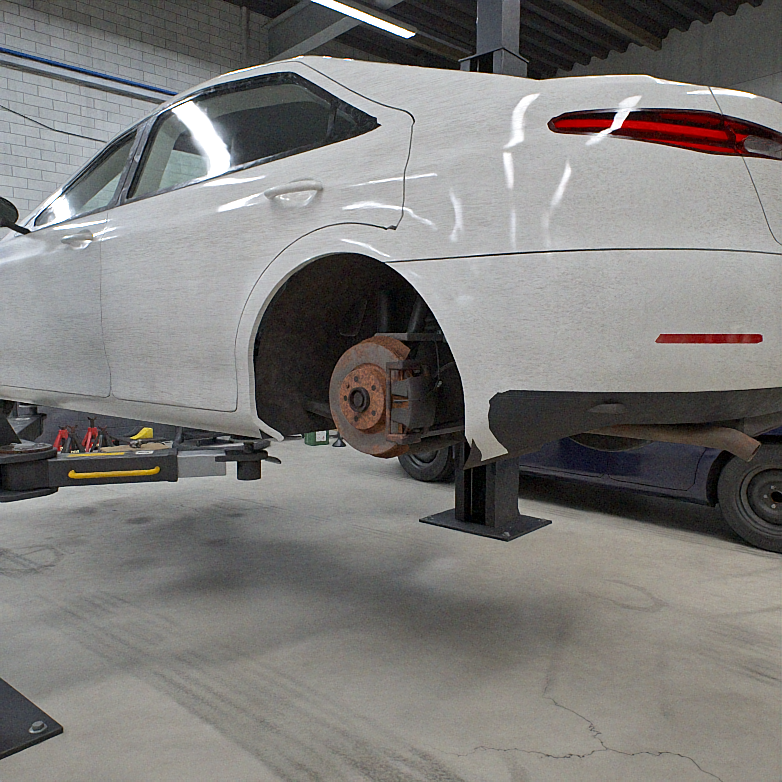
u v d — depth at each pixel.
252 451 2.296
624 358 1.397
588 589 3.286
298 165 1.862
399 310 2.134
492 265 1.466
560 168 1.398
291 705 2.246
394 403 1.777
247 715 2.187
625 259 1.366
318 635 2.766
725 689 2.371
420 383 1.746
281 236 1.878
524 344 1.452
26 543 3.990
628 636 2.776
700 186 1.384
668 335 1.382
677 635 2.791
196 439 7.415
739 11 8.291
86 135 7.127
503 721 2.159
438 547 3.922
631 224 1.371
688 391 1.443
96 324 2.551
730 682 2.420
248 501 4.998
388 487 5.477
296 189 1.777
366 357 1.845
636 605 3.096
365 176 1.686
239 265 1.998
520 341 1.455
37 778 1.888
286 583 3.344
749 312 1.408
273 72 2.115
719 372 1.429
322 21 7.616
